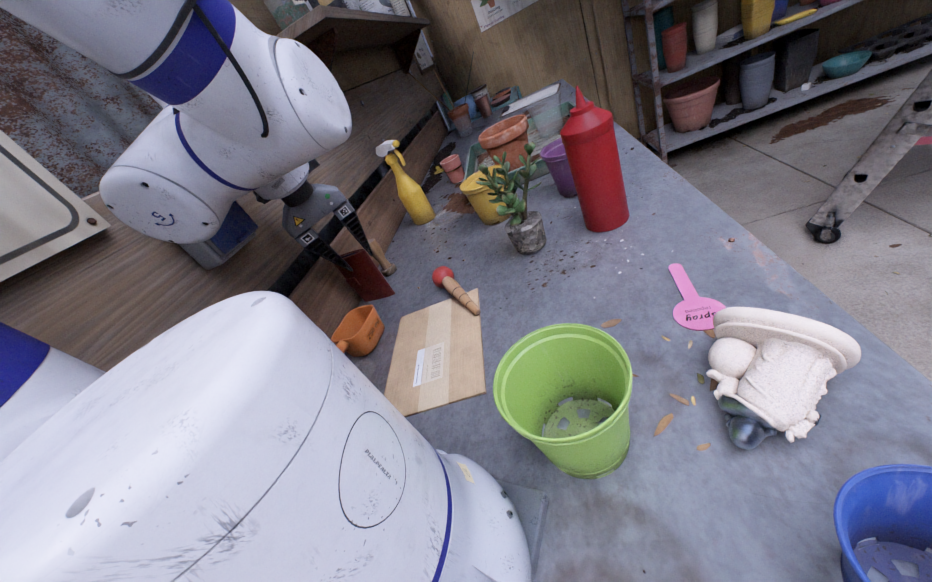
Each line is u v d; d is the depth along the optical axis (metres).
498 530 0.261
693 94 2.140
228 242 0.511
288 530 0.132
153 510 0.102
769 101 2.179
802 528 0.238
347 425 0.164
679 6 2.209
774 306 0.370
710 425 0.310
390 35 1.374
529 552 0.283
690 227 0.523
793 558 0.230
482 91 2.170
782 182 1.767
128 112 0.586
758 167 1.945
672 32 1.974
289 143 0.328
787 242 1.470
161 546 0.105
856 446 0.258
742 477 0.273
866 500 0.196
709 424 0.311
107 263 0.417
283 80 0.293
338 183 0.921
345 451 0.158
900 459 0.244
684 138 2.290
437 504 0.214
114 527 0.098
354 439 0.165
